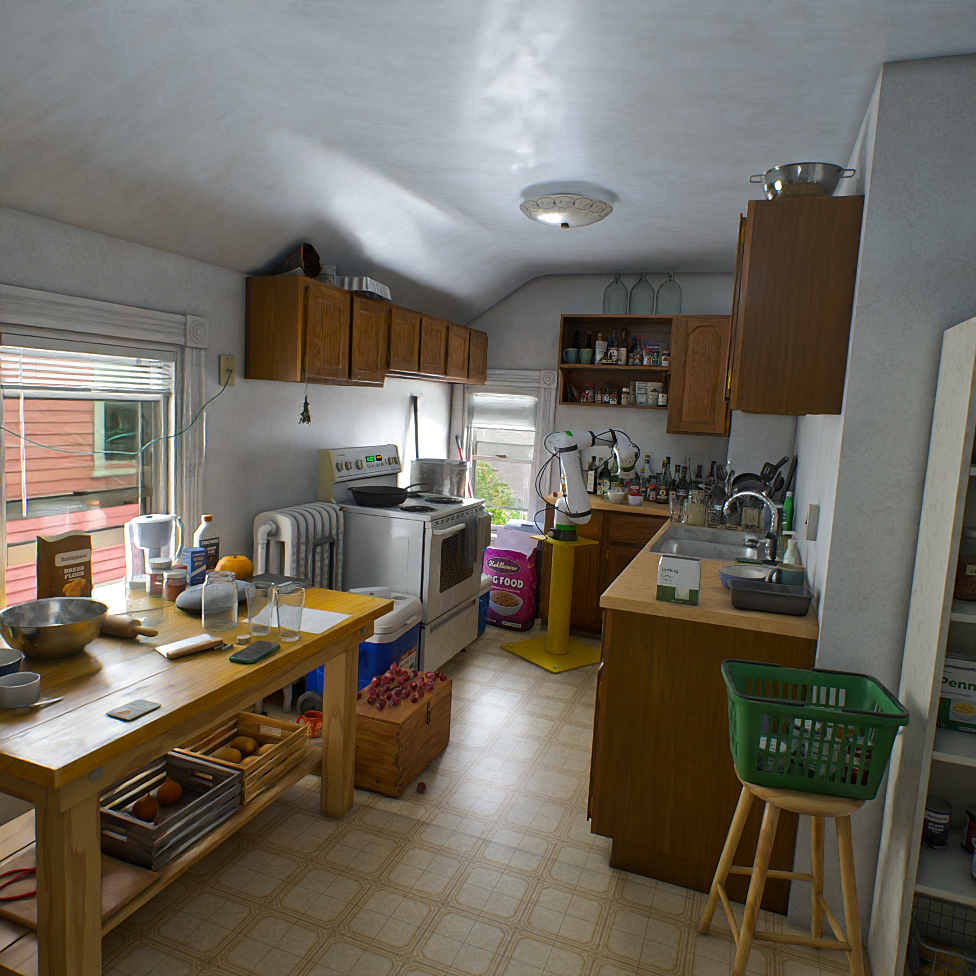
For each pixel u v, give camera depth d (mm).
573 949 2009
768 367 2117
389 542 3650
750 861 2212
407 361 4080
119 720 1567
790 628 2109
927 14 1645
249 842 2407
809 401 2086
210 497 3154
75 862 1522
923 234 1877
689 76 2010
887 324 1924
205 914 2068
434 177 3047
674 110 2242
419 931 2046
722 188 2989
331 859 2342
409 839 2470
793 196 2160
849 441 1982
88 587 2359
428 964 1928
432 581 3636
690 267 4646
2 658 1769
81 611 2051
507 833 2535
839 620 2031
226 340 3159
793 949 2053
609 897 2231
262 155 2567
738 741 1795
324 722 2556
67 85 1928
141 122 2165
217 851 2352
